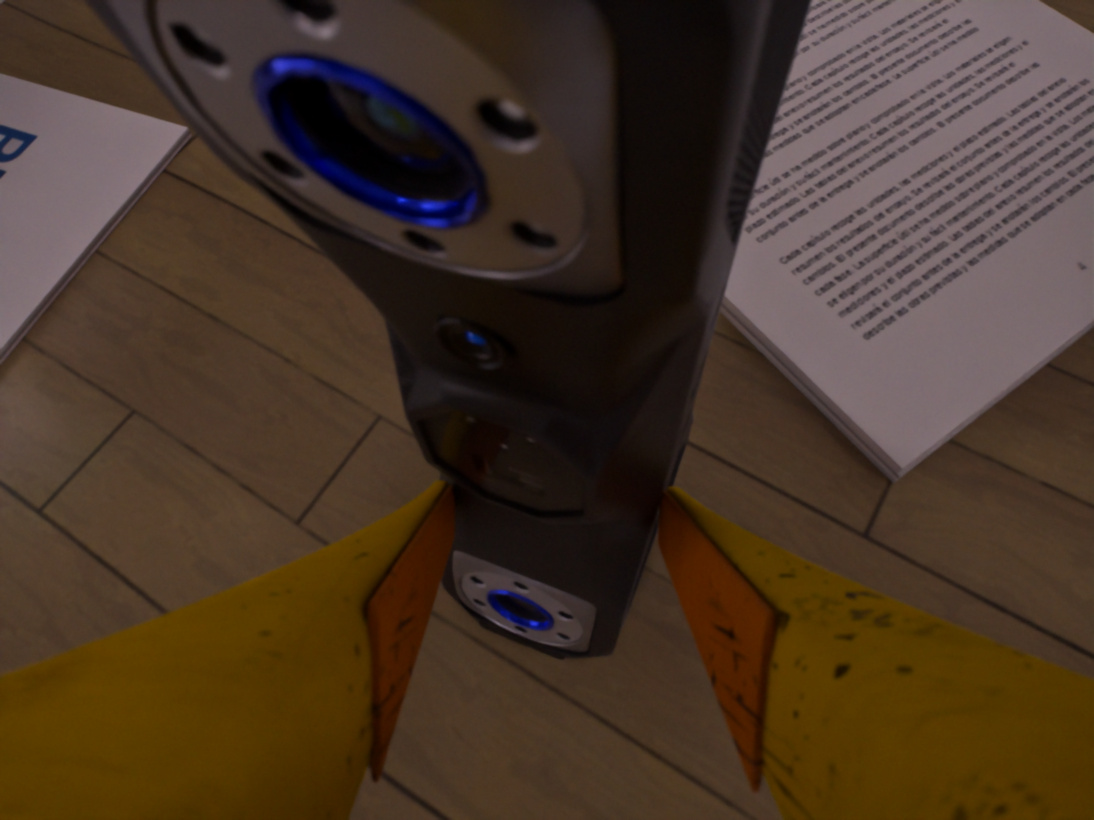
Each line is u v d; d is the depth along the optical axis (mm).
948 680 65
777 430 244
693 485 237
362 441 250
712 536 121
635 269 62
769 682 86
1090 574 218
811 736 73
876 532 227
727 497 235
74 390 266
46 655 224
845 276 257
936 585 219
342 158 62
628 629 219
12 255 290
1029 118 286
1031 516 227
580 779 202
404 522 121
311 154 61
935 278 255
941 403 234
